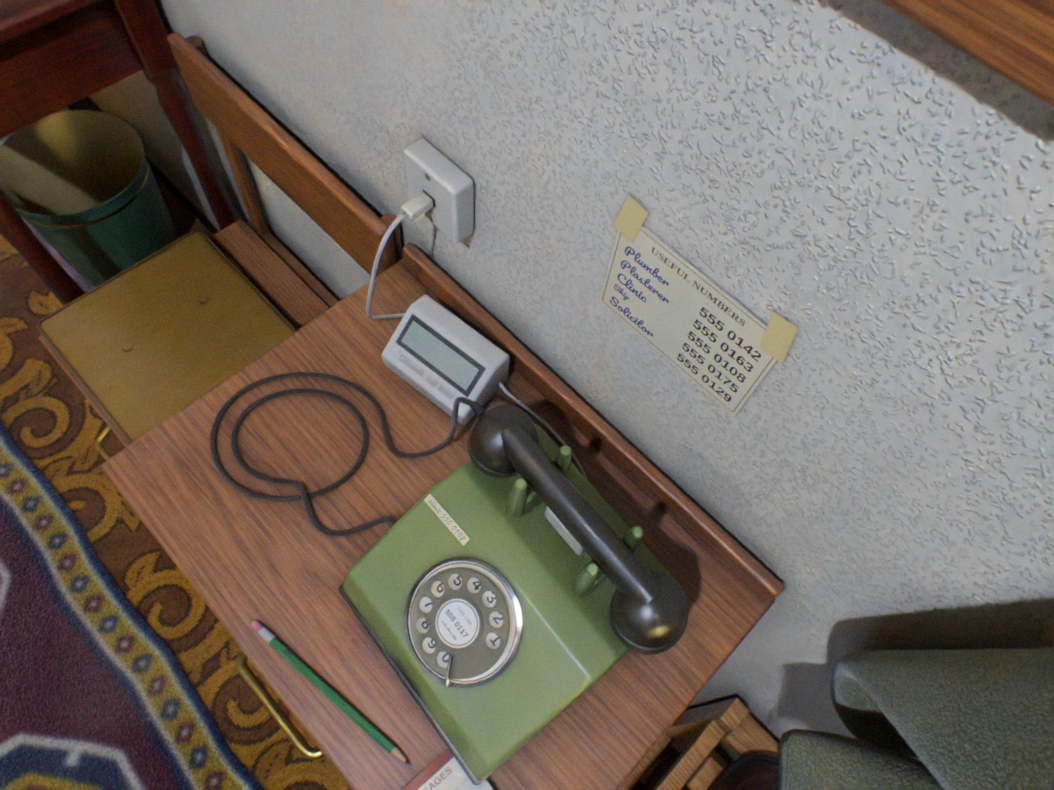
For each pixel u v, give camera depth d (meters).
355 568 0.593
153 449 0.677
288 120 0.833
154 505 0.653
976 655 0.384
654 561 0.586
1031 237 0.298
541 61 0.451
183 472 0.669
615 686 0.613
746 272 0.434
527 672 0.538
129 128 1.215
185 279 1.051
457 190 0.595
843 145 0.334
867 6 0.288
